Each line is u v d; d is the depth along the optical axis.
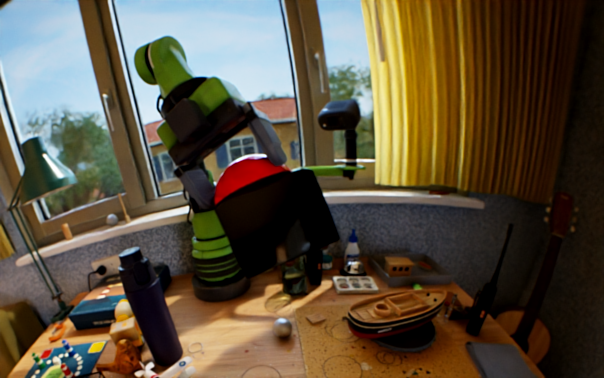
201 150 0.252
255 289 0.754
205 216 0.627
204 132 0.217
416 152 0.556
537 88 0.273
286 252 0.244
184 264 0.929
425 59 0.363
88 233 0.862
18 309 0.953
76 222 0.879
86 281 0.993
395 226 0.758
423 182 0.612
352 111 0.370
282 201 0.227
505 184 0.526
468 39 0.269
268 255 0.246
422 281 0.631
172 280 0.909
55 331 0.786
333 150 0.674
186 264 0.928
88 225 0.909
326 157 0.691
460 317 0.498
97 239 0.815
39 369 0.625
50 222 0.875
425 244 0.779
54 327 0.779
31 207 0.829
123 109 0.633
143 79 0.204
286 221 0.233
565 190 0.437
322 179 0.758
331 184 0.764
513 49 0.229
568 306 0.546
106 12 0.396
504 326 0.729
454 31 0.274
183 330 0.652
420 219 0.725
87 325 0.740
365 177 0.714
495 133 0.422
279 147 0.224
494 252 0.734
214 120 0.205
